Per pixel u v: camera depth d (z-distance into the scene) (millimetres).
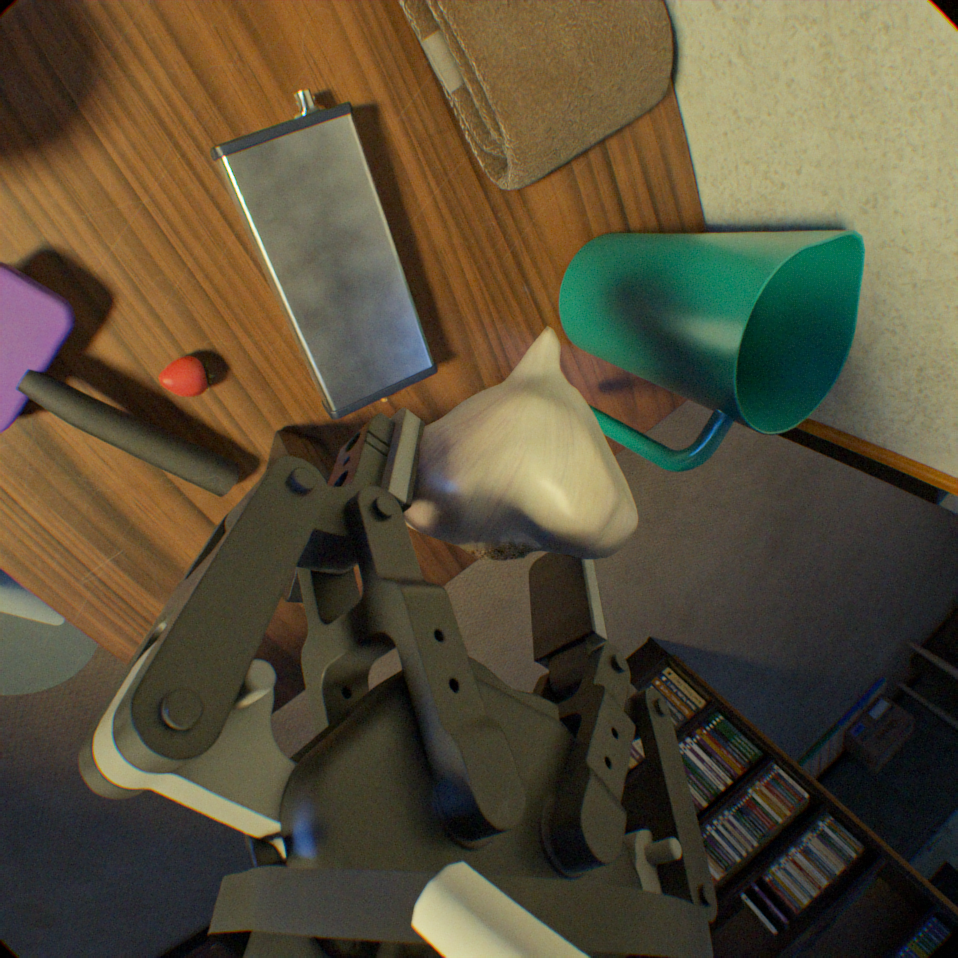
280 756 80
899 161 314
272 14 280
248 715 81
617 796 111
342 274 331
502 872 88
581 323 416
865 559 2622
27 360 272
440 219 372
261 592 85
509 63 306
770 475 1919
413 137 342
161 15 257
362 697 107
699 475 1735
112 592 372
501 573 1521
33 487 323
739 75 371
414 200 359
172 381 316
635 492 1632
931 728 3708
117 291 304
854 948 1230
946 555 3267
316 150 297
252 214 296
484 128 343
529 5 299
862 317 413
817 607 2570
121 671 1138
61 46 242
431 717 91
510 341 434
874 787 3617
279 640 450
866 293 397
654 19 330
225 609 79
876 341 415
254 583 85
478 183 373
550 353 162
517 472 138
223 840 1470
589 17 313
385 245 335
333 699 112
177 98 278
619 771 116
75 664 778
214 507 382
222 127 294
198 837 1425
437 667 96
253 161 286
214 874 1512
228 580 82
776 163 394
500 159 362
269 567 89
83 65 251
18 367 271
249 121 299
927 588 3332
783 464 1930
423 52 323
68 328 278
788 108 357
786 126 367
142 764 65
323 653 112
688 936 68
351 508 115
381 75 319
